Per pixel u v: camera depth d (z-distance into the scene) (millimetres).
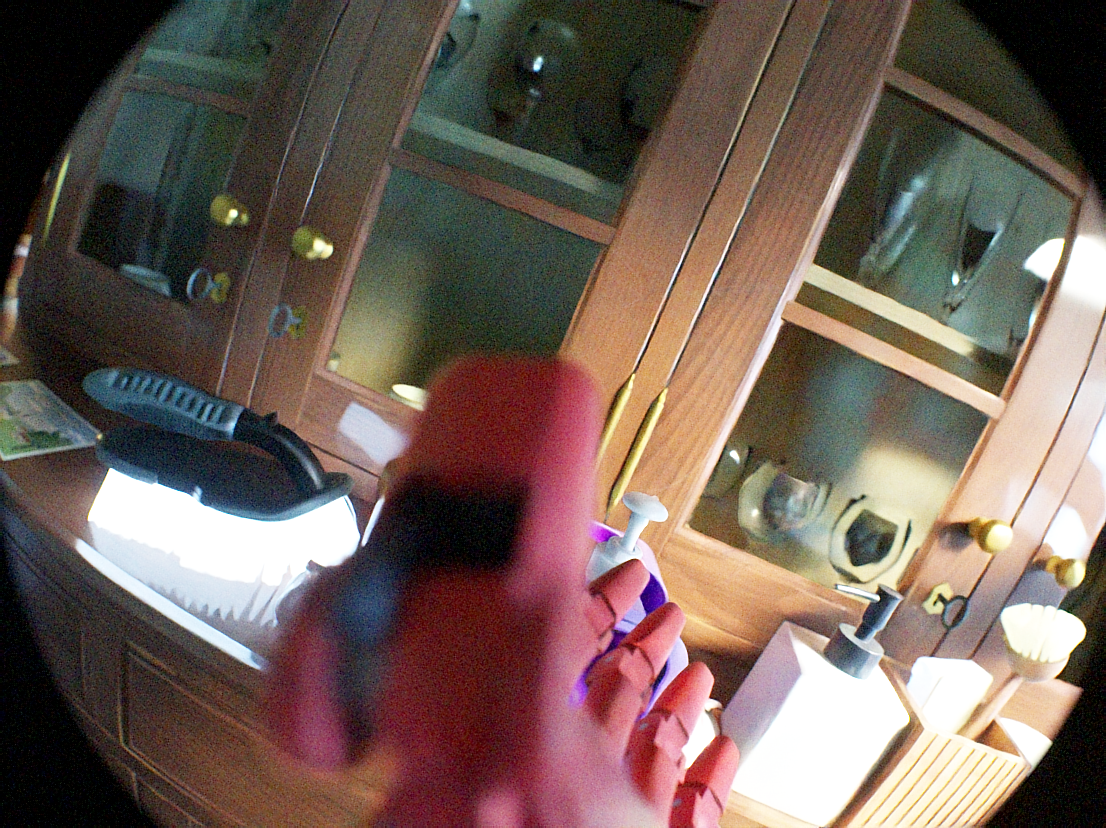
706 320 440
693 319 441
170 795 321
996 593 440
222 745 299
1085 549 420
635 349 451
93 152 496
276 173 470
